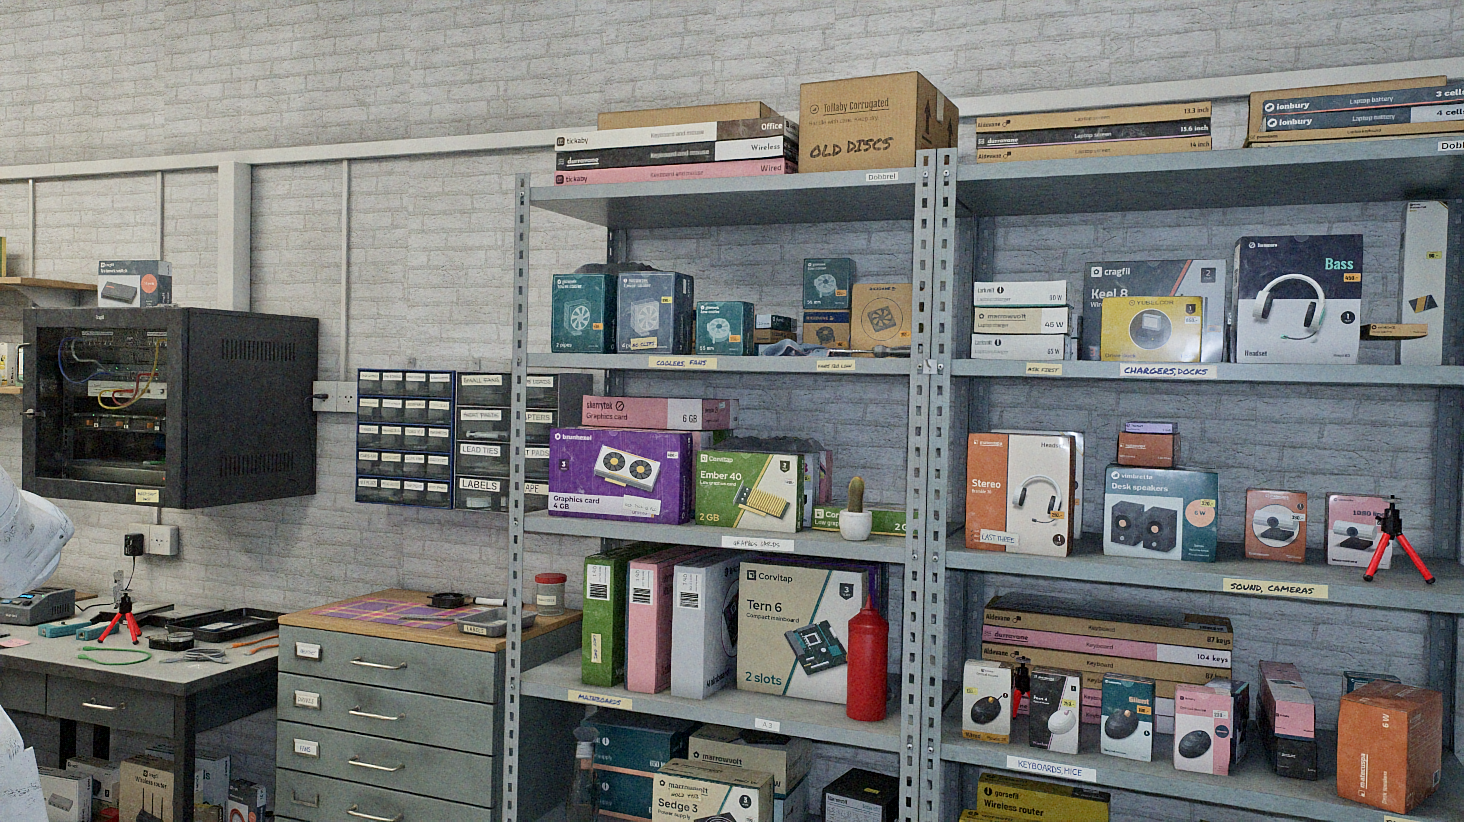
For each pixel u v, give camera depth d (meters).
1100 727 2.116
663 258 2.695
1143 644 2.102
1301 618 2.175
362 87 3.037
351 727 2.556
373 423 2.910
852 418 2.517
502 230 2.871
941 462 1.989
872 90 2.090
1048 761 1.927
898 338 2.198
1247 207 2.203
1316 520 2.163
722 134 2.186
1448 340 2.066
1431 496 2.091
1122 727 1.945
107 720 2.624
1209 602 2.237
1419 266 1.978
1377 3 2.116
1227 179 1.910
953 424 2.429
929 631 2.001
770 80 2.583
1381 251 2.117
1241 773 1.886
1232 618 2.222
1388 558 1.918
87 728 3.469
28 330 2.888
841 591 2.220
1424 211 1.975
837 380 2.529
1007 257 2.381
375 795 2.531
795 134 2.184
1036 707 1.981
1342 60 2.139
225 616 3.080
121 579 3.211
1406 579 1.819
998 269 2.388
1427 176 1.855
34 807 1.541
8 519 1.237
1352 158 1.741
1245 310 1.859
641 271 2.269
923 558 2.003
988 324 2.004
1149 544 1.965
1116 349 1.937
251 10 3.183
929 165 1.991
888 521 2.172
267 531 3.186
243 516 3.220
